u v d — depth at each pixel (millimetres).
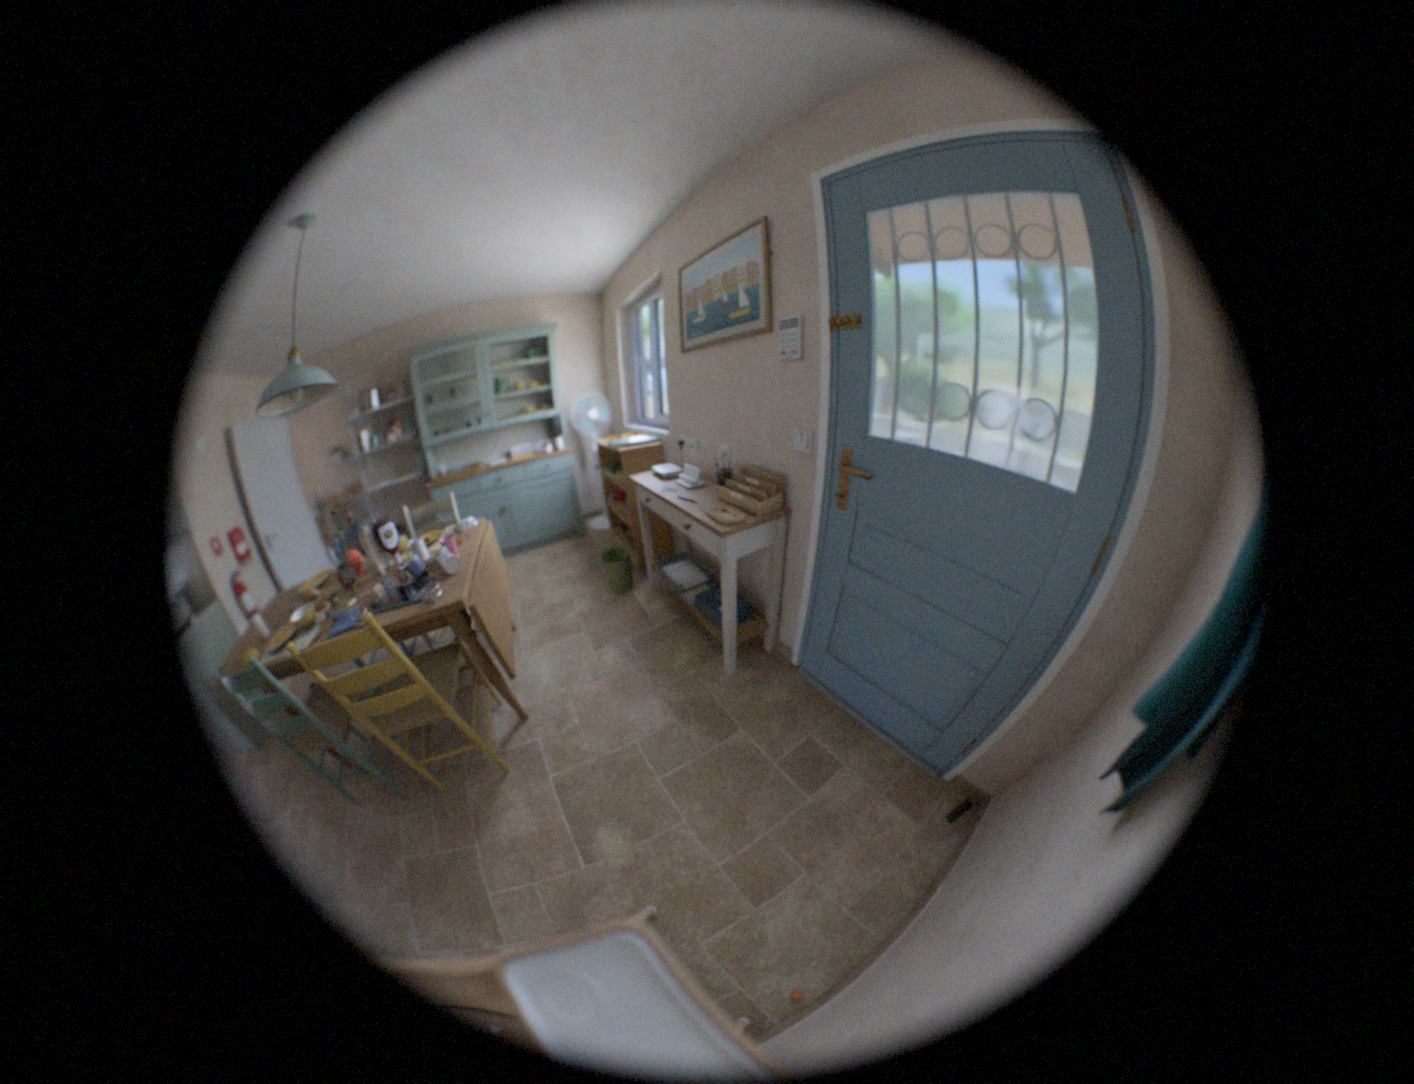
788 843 686
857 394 828
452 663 865
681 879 578
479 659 902
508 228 947
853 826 704
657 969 104
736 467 1455
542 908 390
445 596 778
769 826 754
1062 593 442
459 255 989
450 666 851
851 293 703
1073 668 406
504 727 1048
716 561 1886
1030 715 509
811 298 820
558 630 1699
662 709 1245
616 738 1092
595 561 2463
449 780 722
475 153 327
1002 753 578
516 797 760
